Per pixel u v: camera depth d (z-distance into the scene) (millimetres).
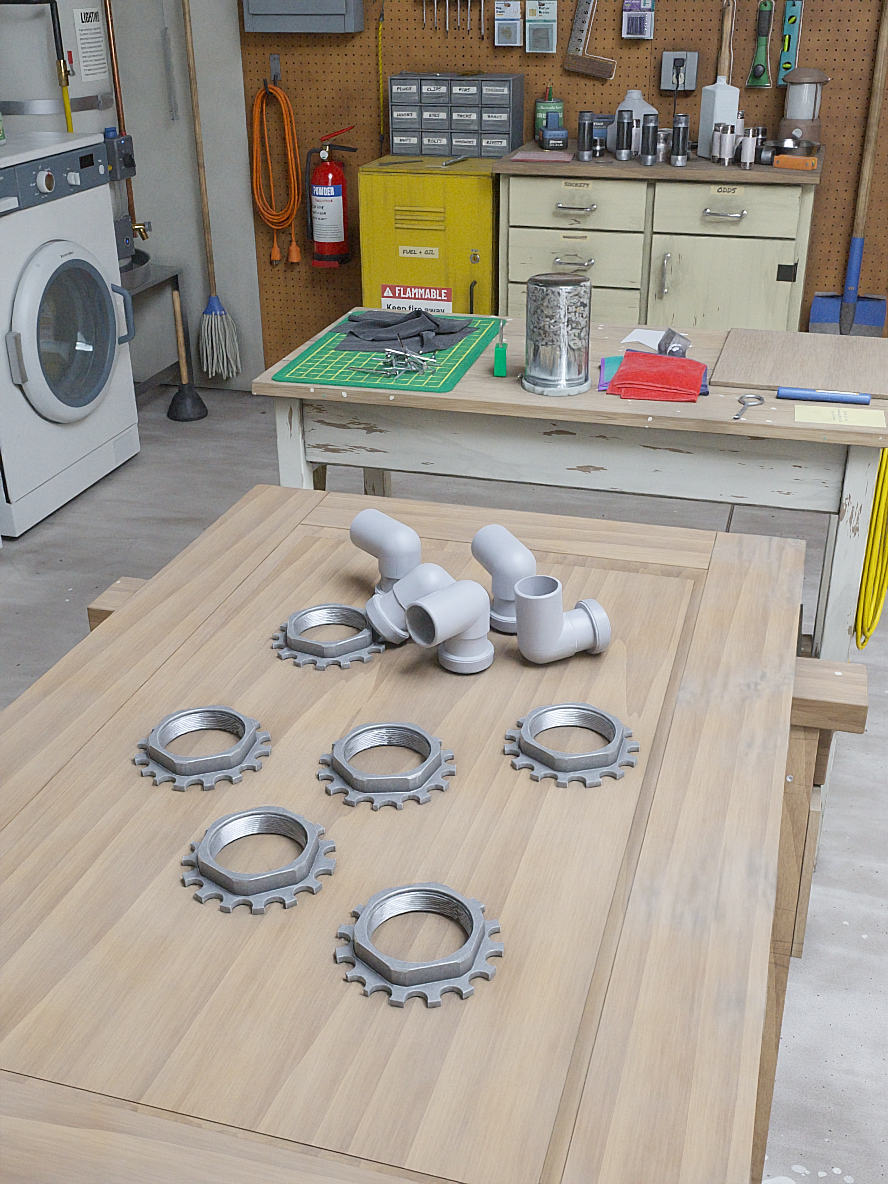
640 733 1247
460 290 3734
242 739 1203
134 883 1053
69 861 1080
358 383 2016
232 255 4378
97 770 1200
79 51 3794
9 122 3786
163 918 1014
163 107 4217
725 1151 800
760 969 943
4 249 3200
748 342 2180
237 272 4400
